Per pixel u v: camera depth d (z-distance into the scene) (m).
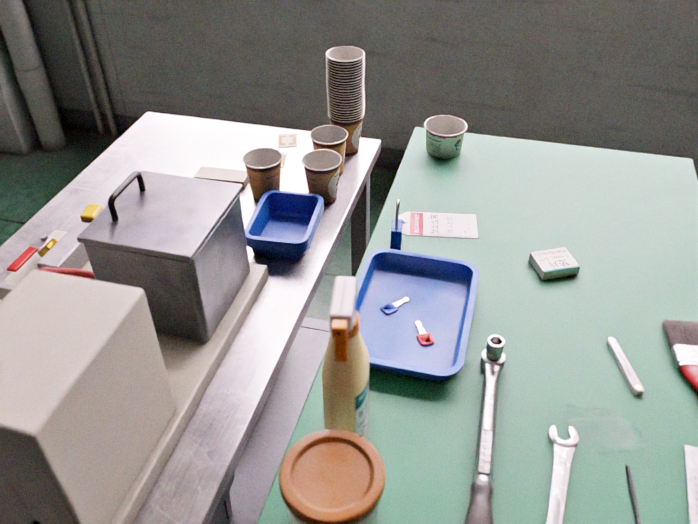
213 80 2.918
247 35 2.742
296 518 0.707
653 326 1.026
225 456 0.878
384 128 2.842
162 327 0.997
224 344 1.003
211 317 0.989
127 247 0.904
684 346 0.971
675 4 2.255
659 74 2.409
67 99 3.198
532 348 0.994
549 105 2.589
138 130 1.581
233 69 2.858
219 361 0.994
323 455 0.736
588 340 1.005
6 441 0.628
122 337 0.732
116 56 2.973
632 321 1.035
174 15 2.773
